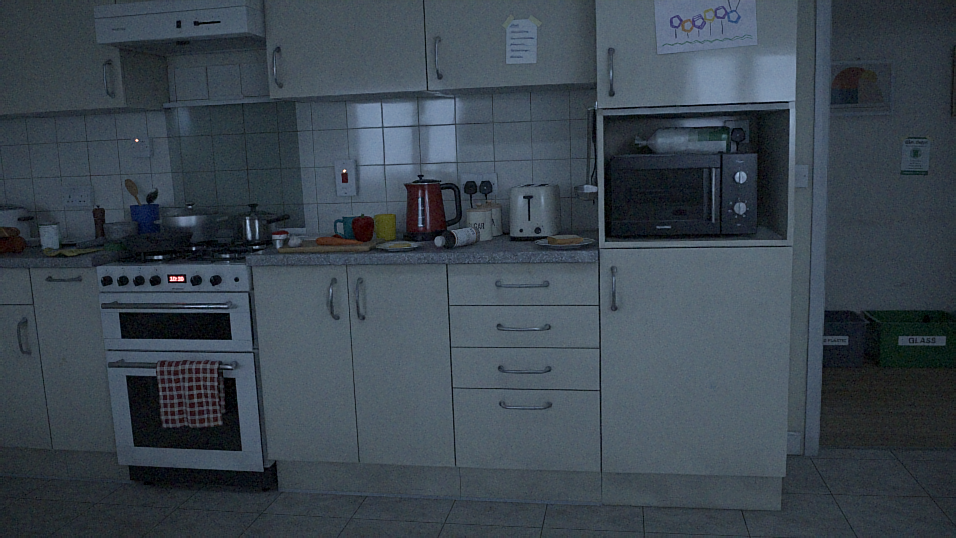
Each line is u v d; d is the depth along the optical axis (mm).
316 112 3214
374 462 2787
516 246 2675
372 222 2812
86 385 2941
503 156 3113
